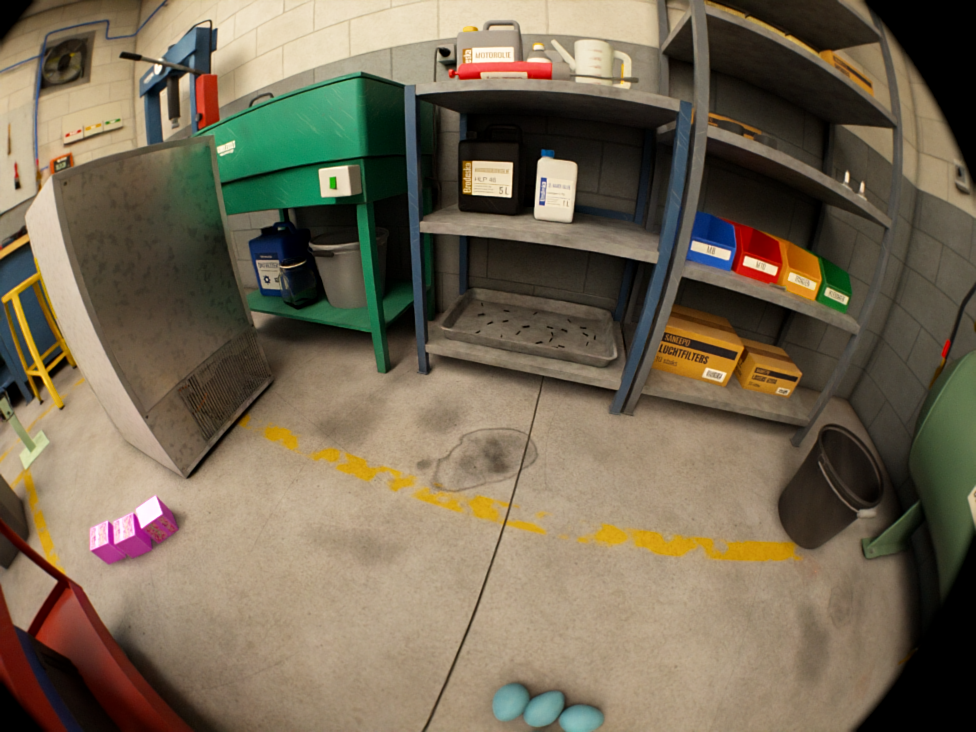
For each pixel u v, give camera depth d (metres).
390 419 0.967
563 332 1.140
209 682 0.317
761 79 0.465
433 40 0.862
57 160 0.900
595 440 0.880
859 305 0.691
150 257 0.554
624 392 0.914
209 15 0.862
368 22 0.856
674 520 0.640
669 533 0.614
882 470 0.507
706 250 0.687
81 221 0.350
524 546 0.635
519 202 0.926
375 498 0.742
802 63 0.240
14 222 0.749
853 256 0.627
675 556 0.562
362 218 0.850
